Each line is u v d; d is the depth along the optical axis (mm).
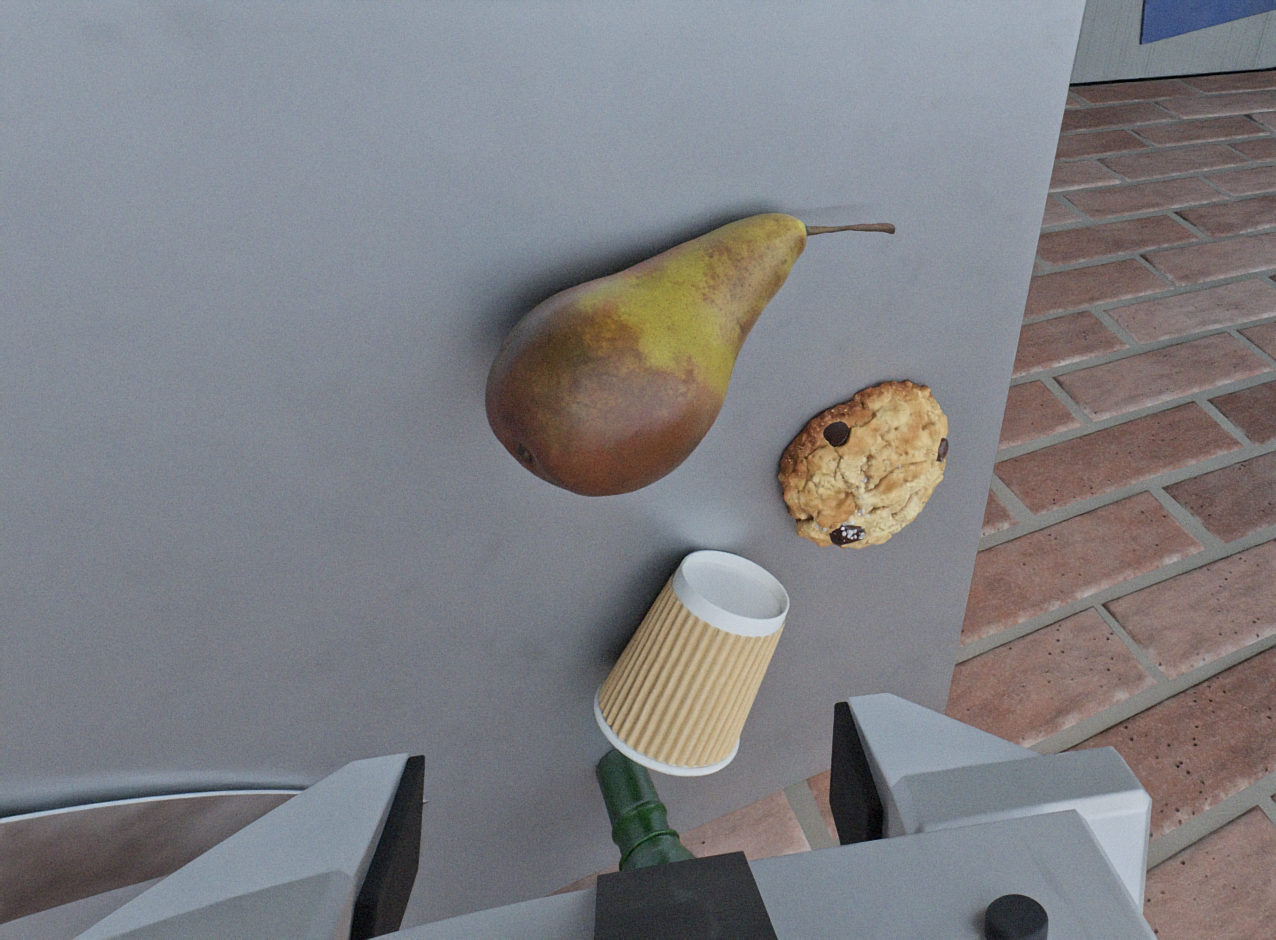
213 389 336
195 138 304
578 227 374
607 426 335
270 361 341
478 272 363
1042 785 137
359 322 350
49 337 309
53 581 340
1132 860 137
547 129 353
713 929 94
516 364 337
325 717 410
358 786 141
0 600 337
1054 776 139
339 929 116
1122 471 856
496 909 107
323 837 131
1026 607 718
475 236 357
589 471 338
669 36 361
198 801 395
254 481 356
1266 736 659
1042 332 1014
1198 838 598
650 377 342
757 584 476
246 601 373
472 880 488
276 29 302
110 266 308
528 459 344
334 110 318
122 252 308
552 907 107
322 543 378
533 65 342
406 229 344
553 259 375
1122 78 1692
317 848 129
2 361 307
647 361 343
